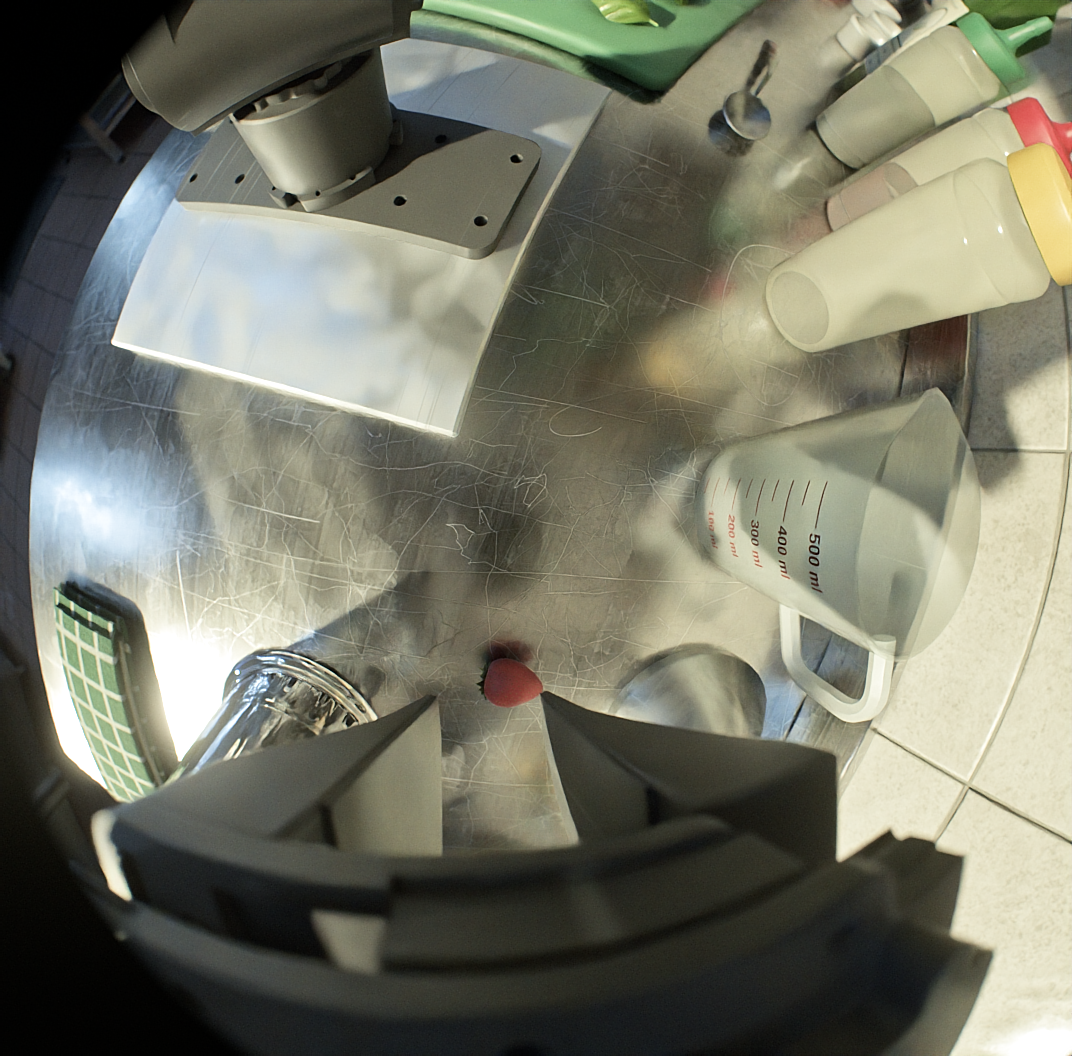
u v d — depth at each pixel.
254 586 0.127
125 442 0.084
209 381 0.109
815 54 0.227
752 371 0.219
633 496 0.198
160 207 0.067
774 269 0.220
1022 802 0.115
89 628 0.061
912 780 0.178
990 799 0.132
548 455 0.180
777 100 0.213
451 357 0.147
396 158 0.114
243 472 0.122
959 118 0.242
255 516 0.126
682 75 0.182
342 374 0.129
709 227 0.201
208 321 0.095
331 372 0.127
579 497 0.188
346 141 0.082
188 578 0.109
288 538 0.135
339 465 0.143
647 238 0.188
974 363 0.224
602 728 0.060
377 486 0.151
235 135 0.070
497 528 0.174
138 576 0.092
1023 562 0.170
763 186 0.213
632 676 0.207
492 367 0.166
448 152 0.123
